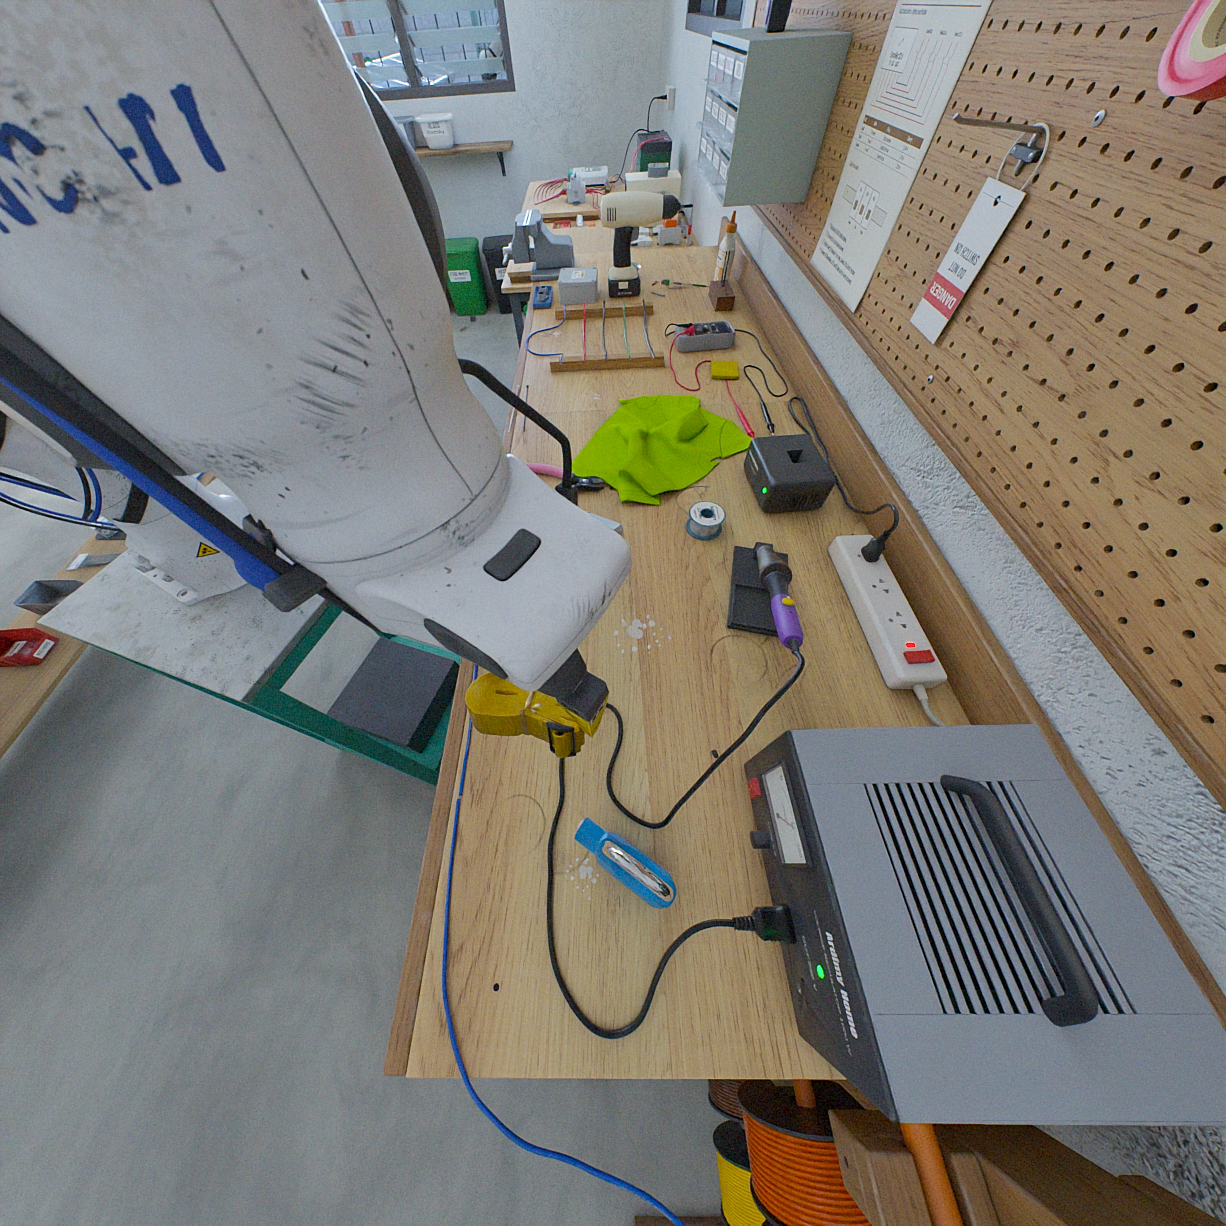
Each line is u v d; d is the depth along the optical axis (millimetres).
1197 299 261
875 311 565
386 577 130
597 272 1102
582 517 148
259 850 1174
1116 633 309
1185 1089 209
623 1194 809
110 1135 882
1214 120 252
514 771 436
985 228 397
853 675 479
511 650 123
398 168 155
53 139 56
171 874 1150
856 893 259
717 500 653
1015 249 374
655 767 432
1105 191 306
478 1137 858
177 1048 953
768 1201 415
